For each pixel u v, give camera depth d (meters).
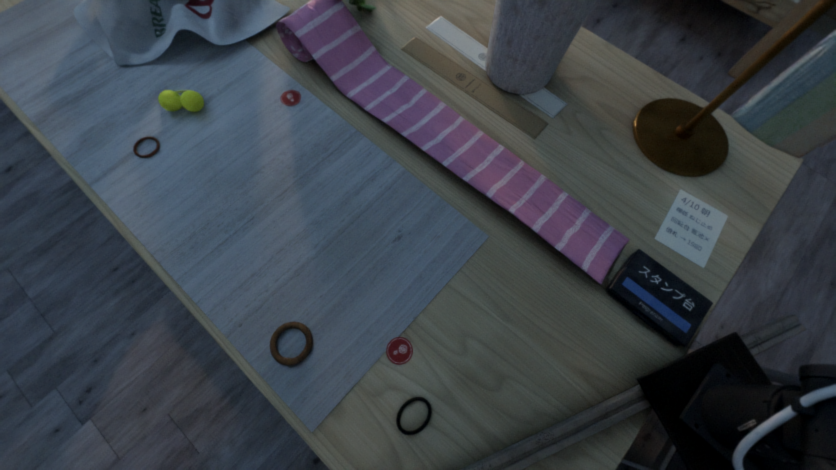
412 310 0.460
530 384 0.433
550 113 0.576
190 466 1.029
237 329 0.447
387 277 0.475
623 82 0.603
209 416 1.075
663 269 0.471
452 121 0.564
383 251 0.487
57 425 1.058
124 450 1.040
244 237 0.490
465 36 0.630
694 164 0.541
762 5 1.410
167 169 0.524
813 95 0.404
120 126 0.548
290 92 0.577
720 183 0.538
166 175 0.520
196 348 1.142
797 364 1.167
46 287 1.199
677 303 0.455
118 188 0.511
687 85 1.571
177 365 1.123
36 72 0.581
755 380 0.416
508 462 0.389
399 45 0.621
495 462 0.386
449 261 0.484
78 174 0.519
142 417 1.070
